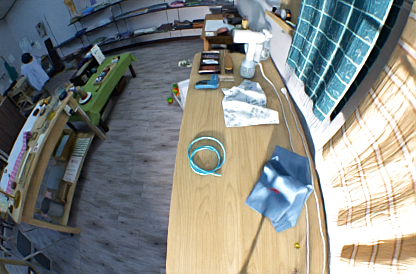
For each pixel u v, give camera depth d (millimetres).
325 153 299
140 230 1067
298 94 675
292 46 415
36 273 416
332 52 248
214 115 675
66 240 900
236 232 416
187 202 475
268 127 631
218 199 478
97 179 1312
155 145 1529
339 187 242
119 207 1169
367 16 113
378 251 100
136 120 1729
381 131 147
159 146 1522
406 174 90
